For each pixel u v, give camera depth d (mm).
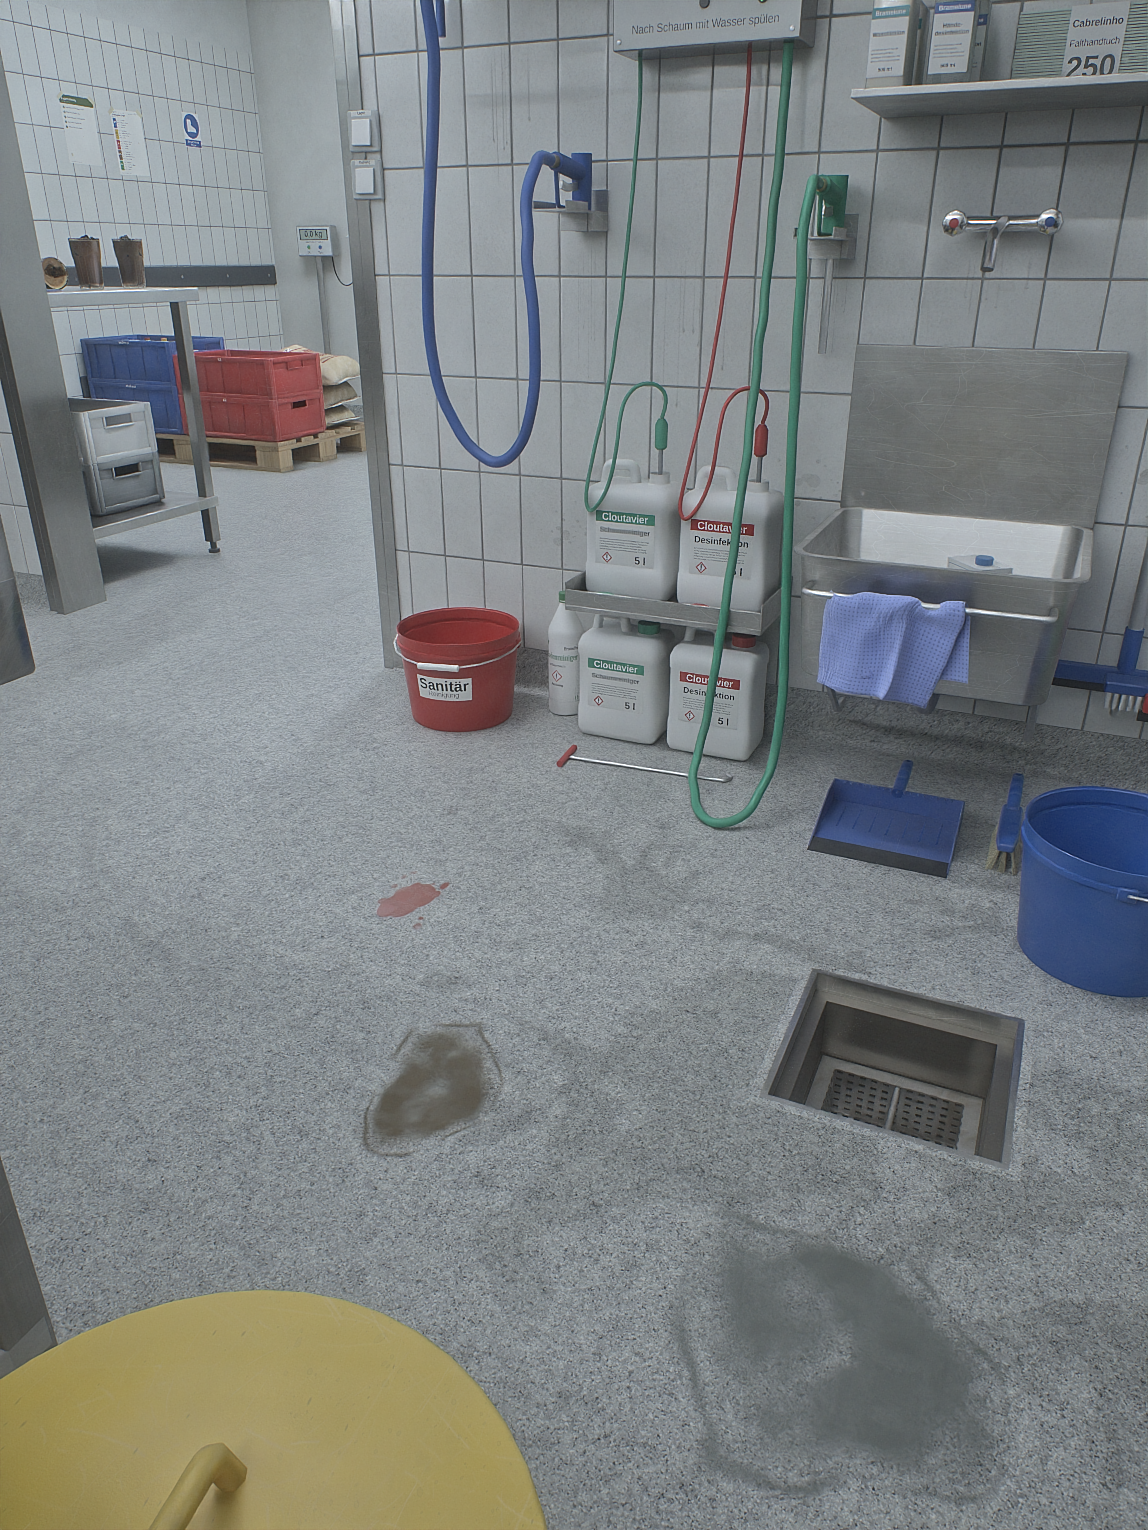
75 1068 1415
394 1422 524
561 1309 1090
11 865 1890
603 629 2338
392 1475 499
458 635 2577
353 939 1683
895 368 2002
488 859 1907
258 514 4484
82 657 2876
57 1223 1188
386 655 2782
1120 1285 1115
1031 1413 991
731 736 2251
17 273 2888
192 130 6025
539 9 2041
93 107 5433
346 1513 481
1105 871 1464
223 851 1934
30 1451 509
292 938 1686
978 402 1967
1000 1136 1345
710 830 2003
